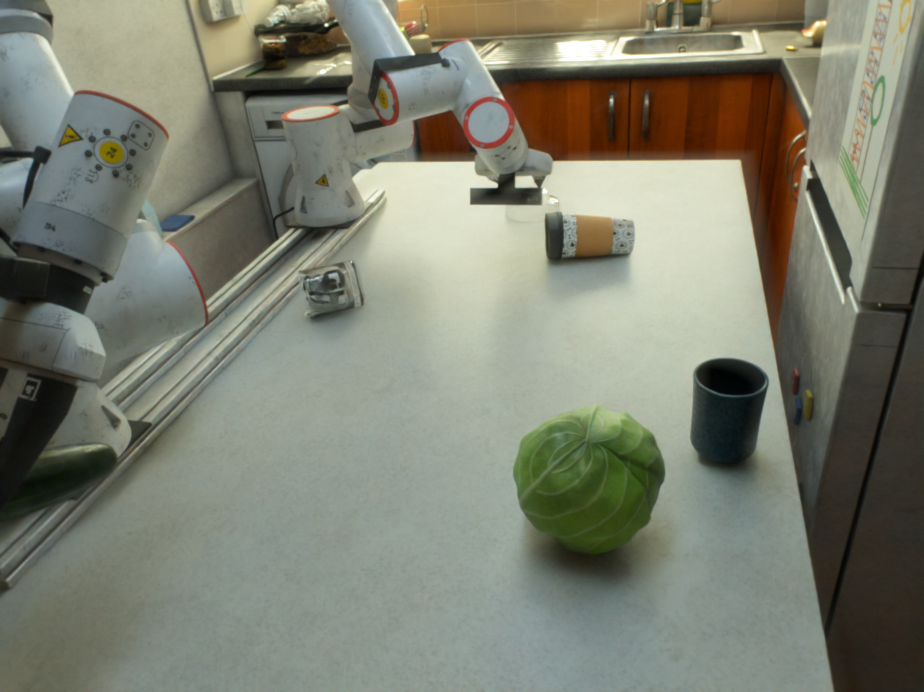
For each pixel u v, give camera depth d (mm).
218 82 2500
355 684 626
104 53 2048
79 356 542
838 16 1072
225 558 766
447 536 765
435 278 1306
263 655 659
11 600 742
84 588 747
